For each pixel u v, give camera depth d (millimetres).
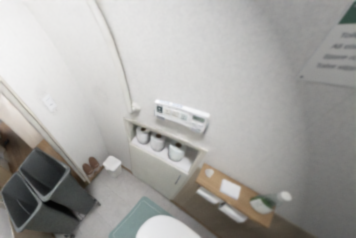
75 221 1139
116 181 1348
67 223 1036
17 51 577
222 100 172
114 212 1164
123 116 725
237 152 188
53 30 523
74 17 371
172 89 321
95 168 1340
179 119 352
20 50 581
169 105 357
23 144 3299
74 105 934
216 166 301
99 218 1222
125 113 686
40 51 631
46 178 1304
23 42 562
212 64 144
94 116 1055
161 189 872
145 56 315
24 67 644
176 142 539
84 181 1608
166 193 831
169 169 626
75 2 297
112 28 314
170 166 600
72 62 676
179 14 125
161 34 207
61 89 823
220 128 221
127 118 702
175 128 428
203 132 282
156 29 206
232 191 215
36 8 426
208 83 186
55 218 883
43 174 1265
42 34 576
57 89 810
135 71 406
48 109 855
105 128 1060
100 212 1256
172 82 301
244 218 166
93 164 1309
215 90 178
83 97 935
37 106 808
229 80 126
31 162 1141
